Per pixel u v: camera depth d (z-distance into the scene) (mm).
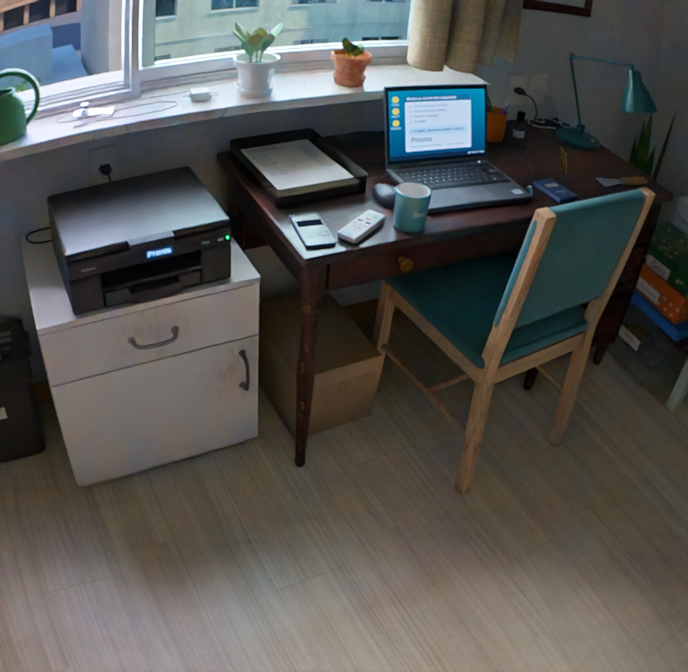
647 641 1632
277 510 1944
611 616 1707
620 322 2400
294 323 2184
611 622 1692
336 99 1826
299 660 1589
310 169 1828
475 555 1866
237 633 1633
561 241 1532
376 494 2014
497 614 1719
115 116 1630
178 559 1787
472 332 1831
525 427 2262
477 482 2071
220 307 1713
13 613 1571
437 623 1694
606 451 2197
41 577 1678
